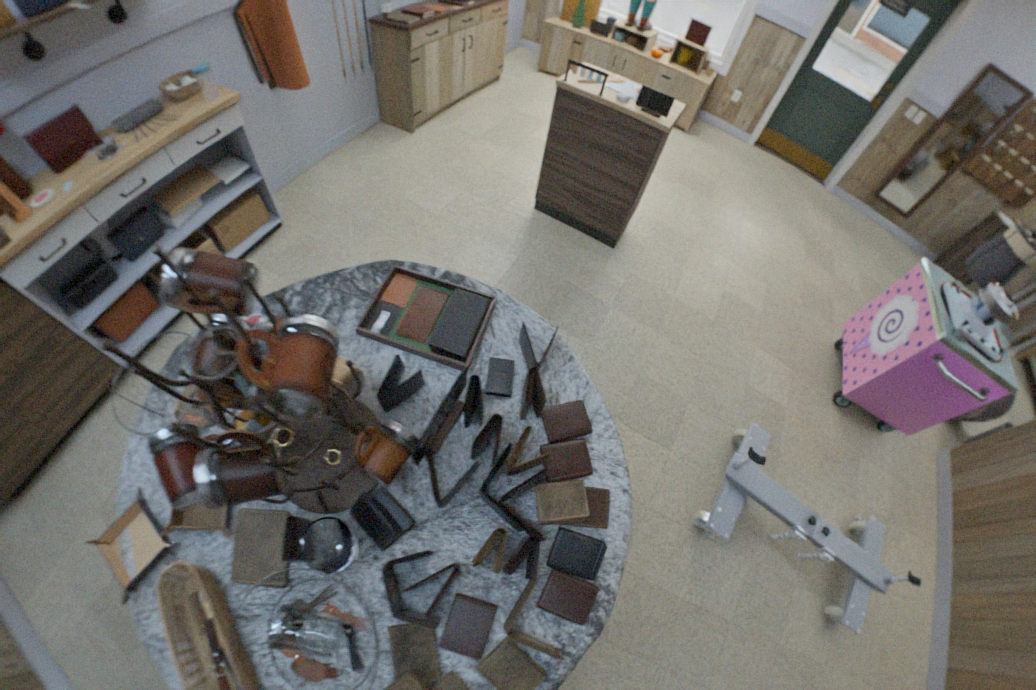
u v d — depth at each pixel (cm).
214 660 55.8
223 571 66.4
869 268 290.1
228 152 186.6
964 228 279.9
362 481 80.1
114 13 102.5
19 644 87.8
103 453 140.9
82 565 115.6
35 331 107.9
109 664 100.4
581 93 178.3
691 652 137.8
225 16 144.3
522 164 280.0
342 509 77.3
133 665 102.8
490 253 231.5
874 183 311.2
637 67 318.9
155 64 129.4
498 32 296.4
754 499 159.5
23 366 107.1
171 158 133.0
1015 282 243.0
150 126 126.6
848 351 207.9
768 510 157.8
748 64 305.7
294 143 231.7
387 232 230.4
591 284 229.6
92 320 131.9
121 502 67.6
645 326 219.8
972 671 114.0
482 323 103.6
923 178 275.9
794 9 248.6
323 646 63.2
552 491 82.0
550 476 85.6
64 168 107.9
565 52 340.2
